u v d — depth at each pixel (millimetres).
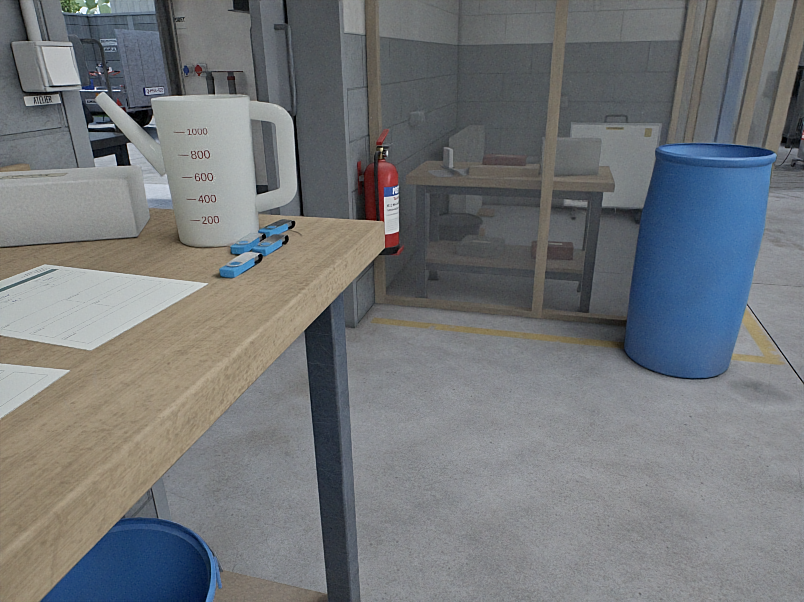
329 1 2076
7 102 879
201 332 466
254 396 2057
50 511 282
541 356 2302
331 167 2312
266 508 1539
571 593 1281
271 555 1392
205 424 403
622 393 2040
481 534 1444
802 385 2072
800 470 1649
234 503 1558
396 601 1269
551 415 1921
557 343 2405
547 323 2587
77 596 854
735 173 1838
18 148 904
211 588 747
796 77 7040
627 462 1693
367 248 721
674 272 2000
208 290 552
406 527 1470
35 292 552
